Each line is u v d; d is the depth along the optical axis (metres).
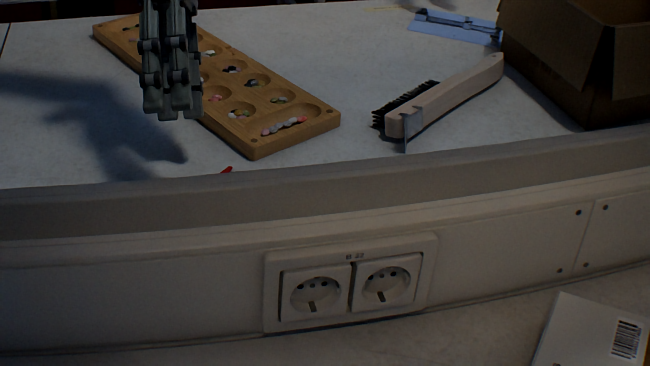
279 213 0.600
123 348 0.553
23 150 0.815
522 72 0.964
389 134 0.824
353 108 0.895
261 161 0.794
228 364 0.537
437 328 0.562
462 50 1.042
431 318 0.573
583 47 0.807
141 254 0.513
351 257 0.528
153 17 0.734
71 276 0.511
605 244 0.586
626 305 0.563
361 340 0.556
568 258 0.584
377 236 0.535
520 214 0.549
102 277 0.515
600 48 0.788
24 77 0.979
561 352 0.481
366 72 0.982
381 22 1.136
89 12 1.517
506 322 0.562
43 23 1.147
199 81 0.778
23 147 0.821
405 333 0.560
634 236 0.589
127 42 1.034
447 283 0.570
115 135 0.845
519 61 0.969
